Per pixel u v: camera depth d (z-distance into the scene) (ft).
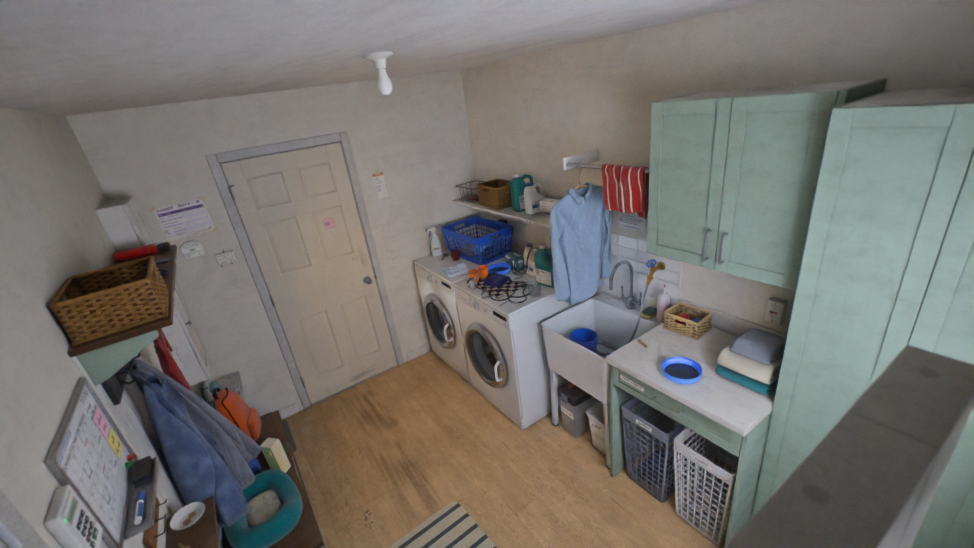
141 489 4.256
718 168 5.702
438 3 2.817
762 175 5.302
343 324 11.842
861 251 4.459
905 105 3.852
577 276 8.804
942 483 4.547
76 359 4.255
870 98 4.485
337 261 11.248
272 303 10.597
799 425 5.638
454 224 12.331
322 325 11.520
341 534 8.231
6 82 3.426
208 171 9.137
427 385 12.122
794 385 5.516
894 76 4.806
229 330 10.256
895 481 0.757
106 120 8.034
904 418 0.877
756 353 6.004
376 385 12.441
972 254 3.798
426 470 9.369
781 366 5.554
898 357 1.041
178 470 5.345
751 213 5.562
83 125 7.881
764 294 6.831
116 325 4.432
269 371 11.067
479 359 10.786
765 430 5.988
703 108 5.604
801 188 4.985
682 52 6.636
